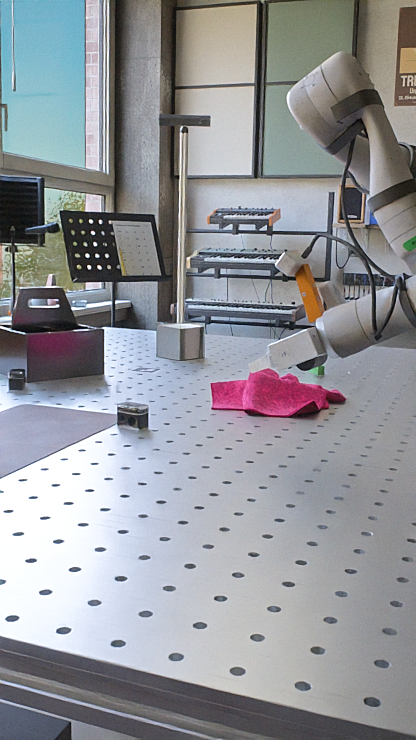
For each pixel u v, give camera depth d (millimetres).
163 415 1345
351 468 1053
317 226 4885
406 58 4545
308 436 1223
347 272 4867
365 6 4577
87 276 3214
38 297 1706
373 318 1012
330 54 4621
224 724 540
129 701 580
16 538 779
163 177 4975
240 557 746
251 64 4795
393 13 4530
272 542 786
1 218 3324
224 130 4919
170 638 590
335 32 4590
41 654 576
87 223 3337
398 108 4606
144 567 718
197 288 5228
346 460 1092
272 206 4963
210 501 906
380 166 989
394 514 876
